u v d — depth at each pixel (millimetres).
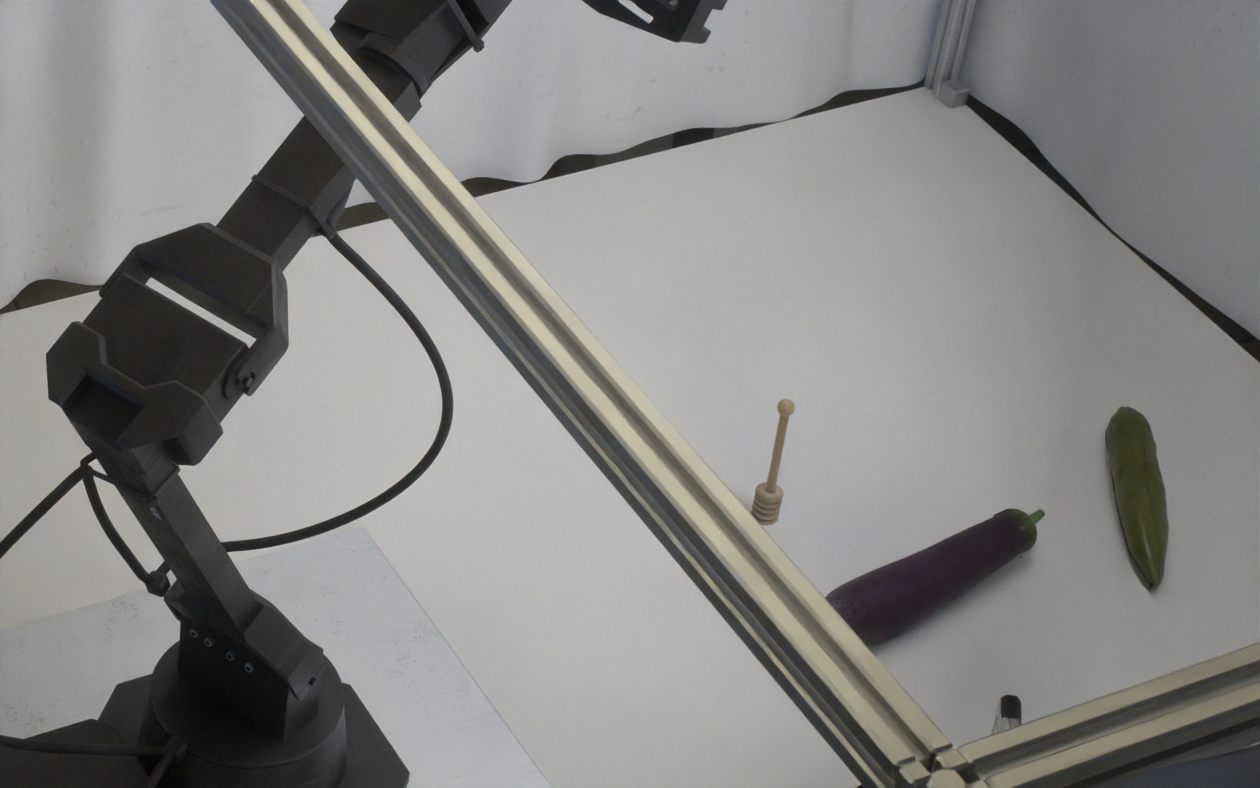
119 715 1940
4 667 1983
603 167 2496
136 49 2224
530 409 2238
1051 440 2237
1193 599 2104
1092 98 2460
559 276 2372
